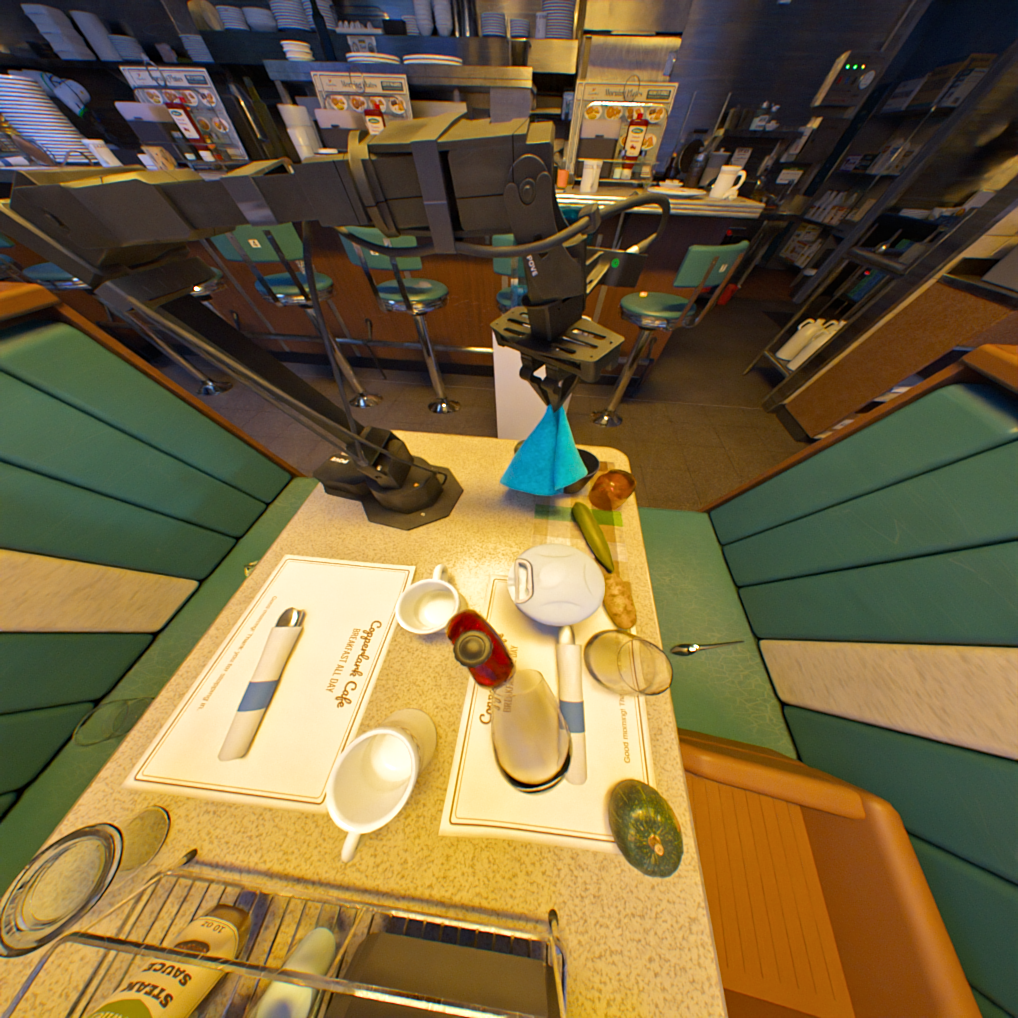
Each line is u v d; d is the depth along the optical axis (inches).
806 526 22.73
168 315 9.17
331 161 5.77
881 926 12.75
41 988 8.87
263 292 48.83
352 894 10.13
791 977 13.18
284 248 42.75
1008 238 43.61
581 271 7.59
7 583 17.19
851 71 82.62
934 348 47.67
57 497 18.67
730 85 88.00
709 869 15.12
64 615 19.42
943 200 104.99
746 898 14.55
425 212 6.61
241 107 53.85
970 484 14.90
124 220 6.40
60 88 84.58
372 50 77.03
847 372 60.78
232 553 29.87
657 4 66.62
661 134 48.54
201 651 14.77
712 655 24.93
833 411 62.57
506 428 57.94
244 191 6.29
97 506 20.41
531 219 6.29
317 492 21.63
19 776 18.27
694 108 92.34
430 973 7.81
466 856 10.73
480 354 79.42
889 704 16.46
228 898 10.01
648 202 7.02
